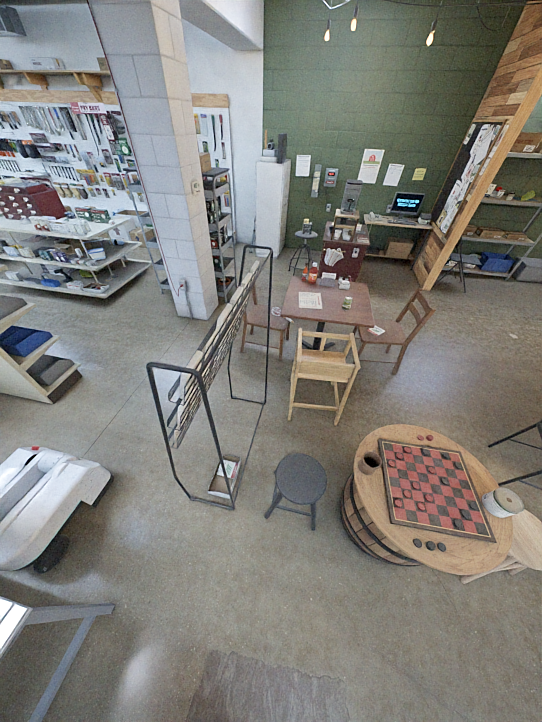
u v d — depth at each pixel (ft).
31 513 4.361
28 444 6.523
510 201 11.749
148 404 7.513
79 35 11.891
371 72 10.814
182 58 6.114
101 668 3.928
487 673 3.987
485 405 7.798
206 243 9.212
